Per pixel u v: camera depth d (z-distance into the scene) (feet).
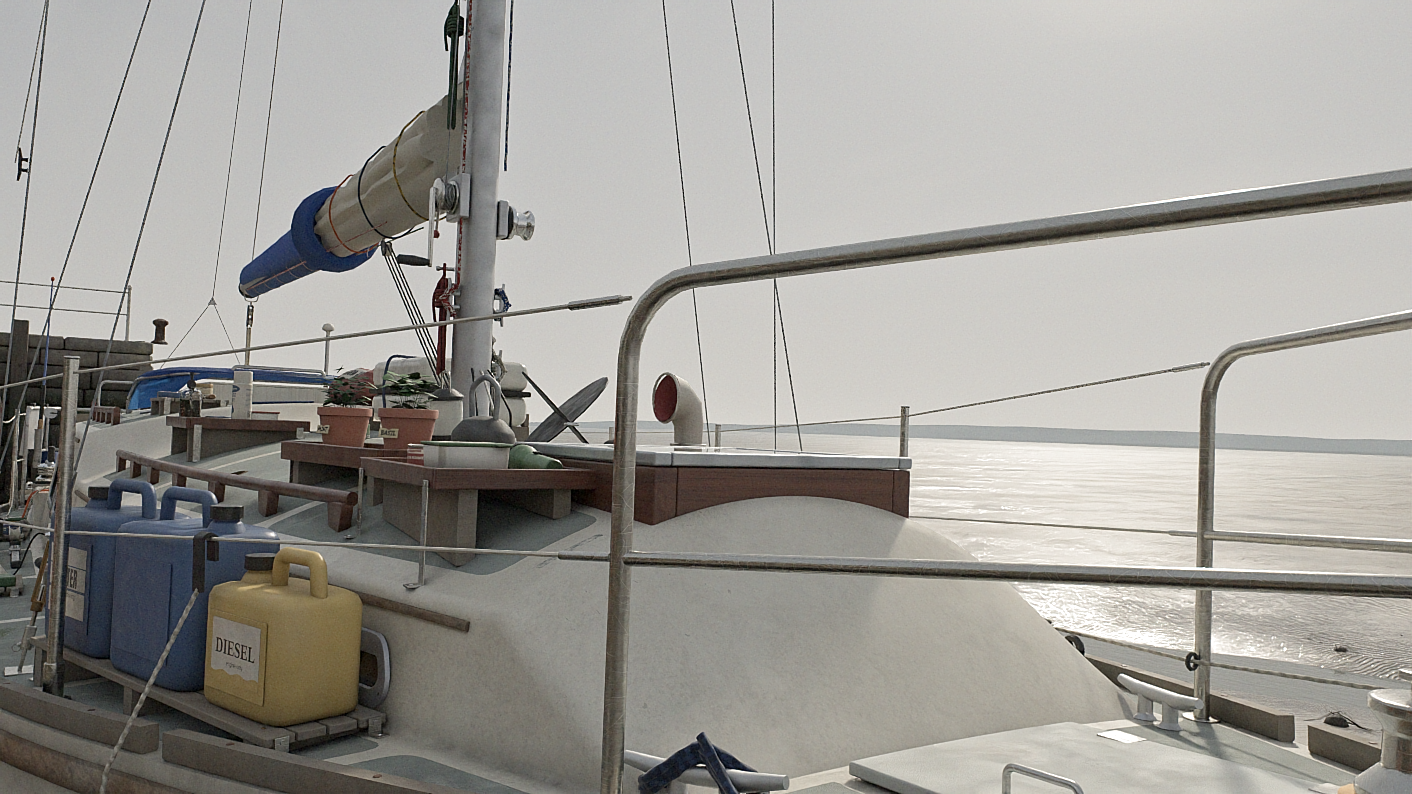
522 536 5.788
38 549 14.992
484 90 10.126
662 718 4.503
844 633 5.257
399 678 5.406
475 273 10.072
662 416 9.332
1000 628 5.915
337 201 13.706
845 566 3.330
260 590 5.299
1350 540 4.788
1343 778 4.632
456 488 5.567
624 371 3.817
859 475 6.252
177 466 9.419
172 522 6.202
